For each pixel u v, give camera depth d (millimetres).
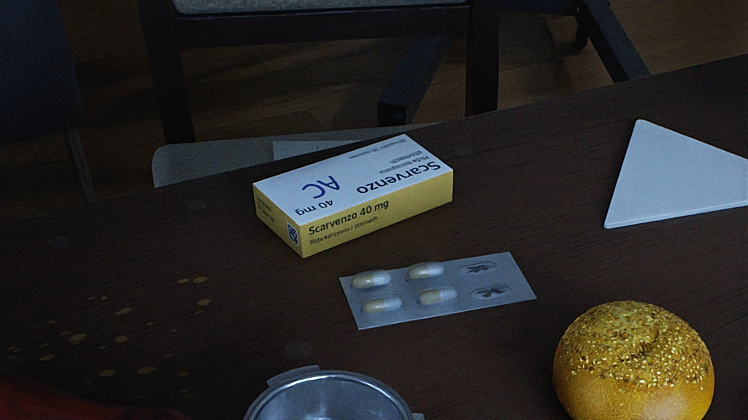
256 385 410
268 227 490
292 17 1038
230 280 457
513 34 2446
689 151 586
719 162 580
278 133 1988
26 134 1338
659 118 618
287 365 421
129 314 433
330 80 2171
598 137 592
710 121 623
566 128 596
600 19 2208
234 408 399
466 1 1109
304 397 366
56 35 1285
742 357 458
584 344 405
